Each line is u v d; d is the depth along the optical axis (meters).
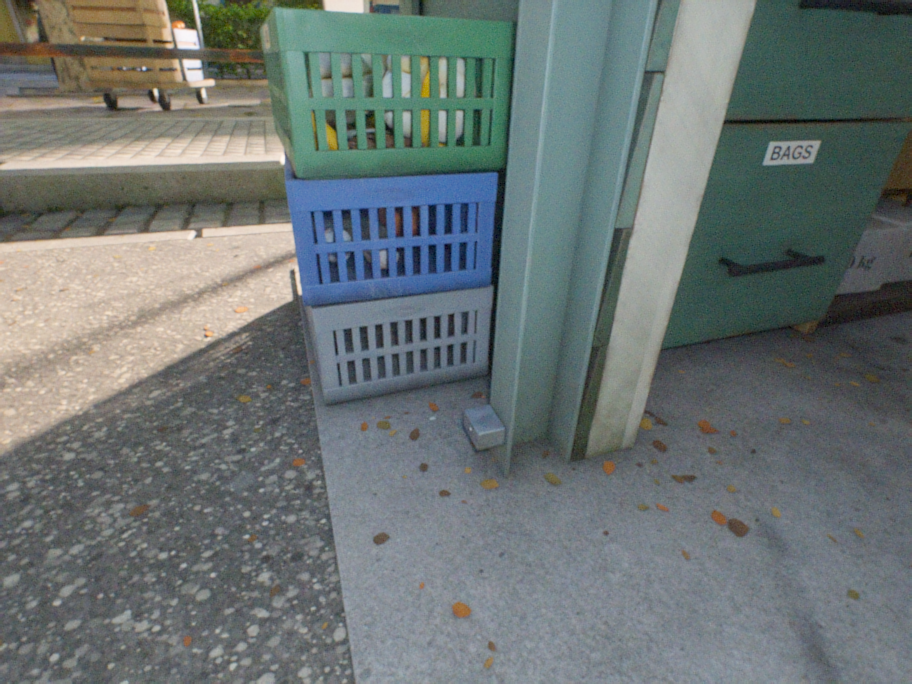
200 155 1.661
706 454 0.593
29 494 0.519
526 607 0.420
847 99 0.620
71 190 1.449
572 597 0.429
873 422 0.656
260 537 0.480
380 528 0.487
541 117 0.362
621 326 0.494
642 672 0.377
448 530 0.487
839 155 0.662
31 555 0.457
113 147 1.757
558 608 0.420
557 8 0.328
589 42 0.394
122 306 0.911
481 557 0.461
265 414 0.646
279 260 1.139
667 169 0.420
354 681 0.371
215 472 0.554
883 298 0.923
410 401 0.671
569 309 0.513
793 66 0.569
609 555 0.467
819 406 0.685
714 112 0.409
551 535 0.485
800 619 0.417
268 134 2.159
